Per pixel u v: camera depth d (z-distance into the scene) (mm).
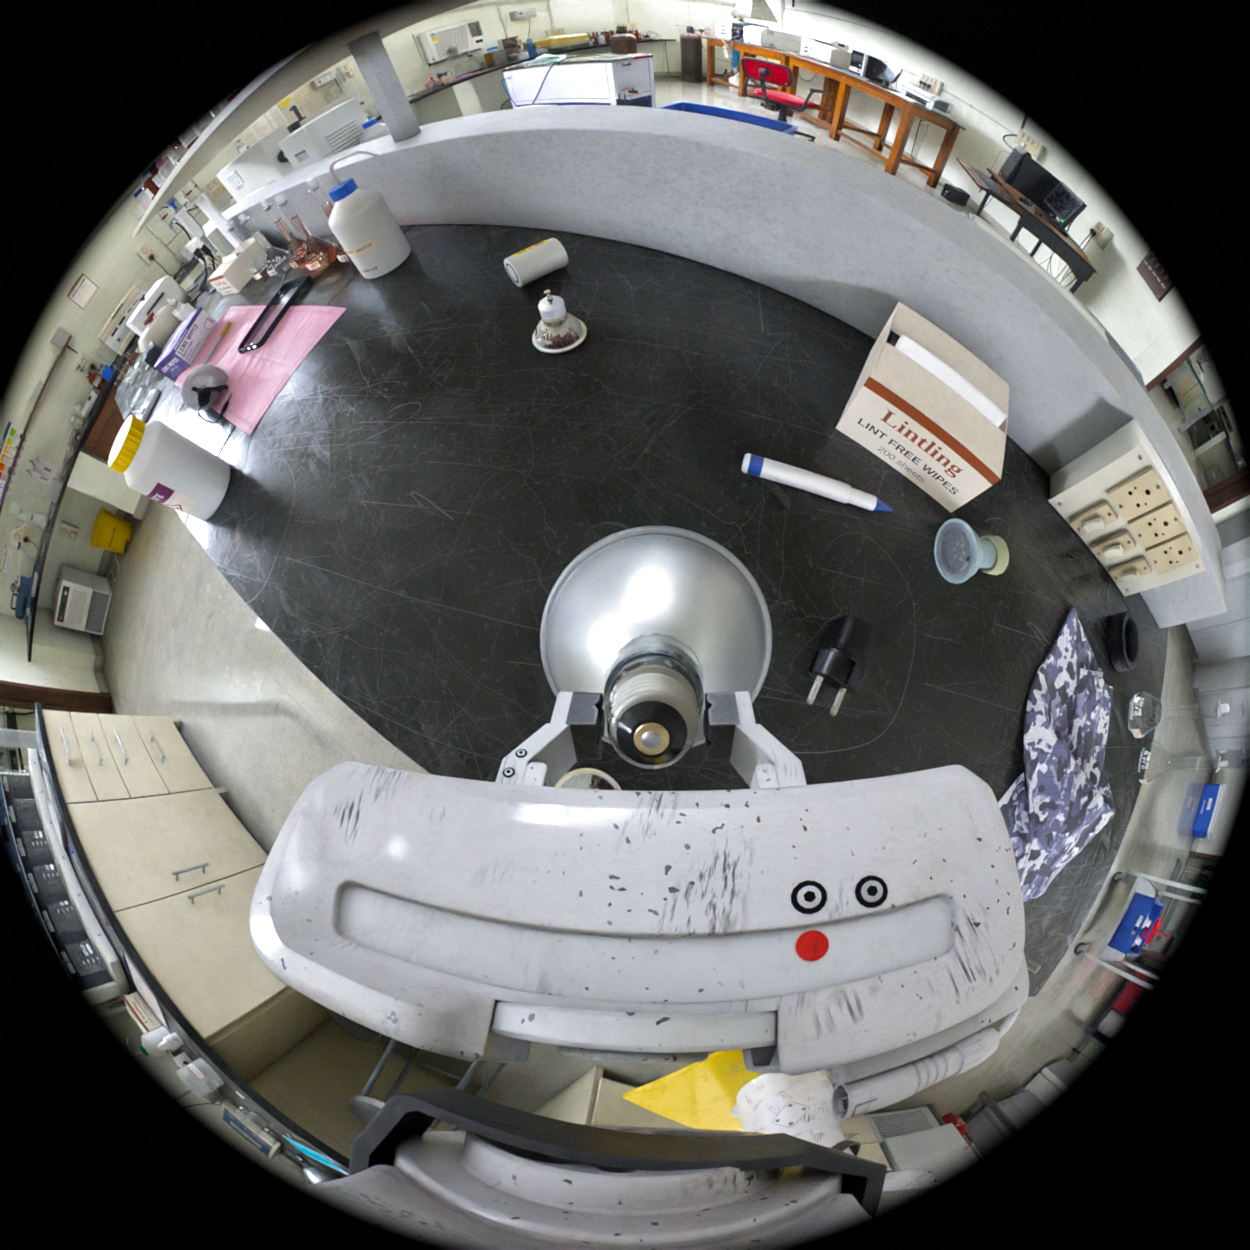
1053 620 271
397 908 78
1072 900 212
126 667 1365
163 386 456
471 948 71
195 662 1295
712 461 316
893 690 281
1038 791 243
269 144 277
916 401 234
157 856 618
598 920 76
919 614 287
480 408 340
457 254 386
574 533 316
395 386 355
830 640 269
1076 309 151
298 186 300
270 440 366
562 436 329
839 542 300
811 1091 276
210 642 1297
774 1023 52
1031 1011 695
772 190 222
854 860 79
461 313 363
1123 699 243
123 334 714
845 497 291
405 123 230
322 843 87
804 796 97
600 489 319
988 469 225
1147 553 186
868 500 288
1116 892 733
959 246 164
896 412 251
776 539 304
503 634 309
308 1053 693
